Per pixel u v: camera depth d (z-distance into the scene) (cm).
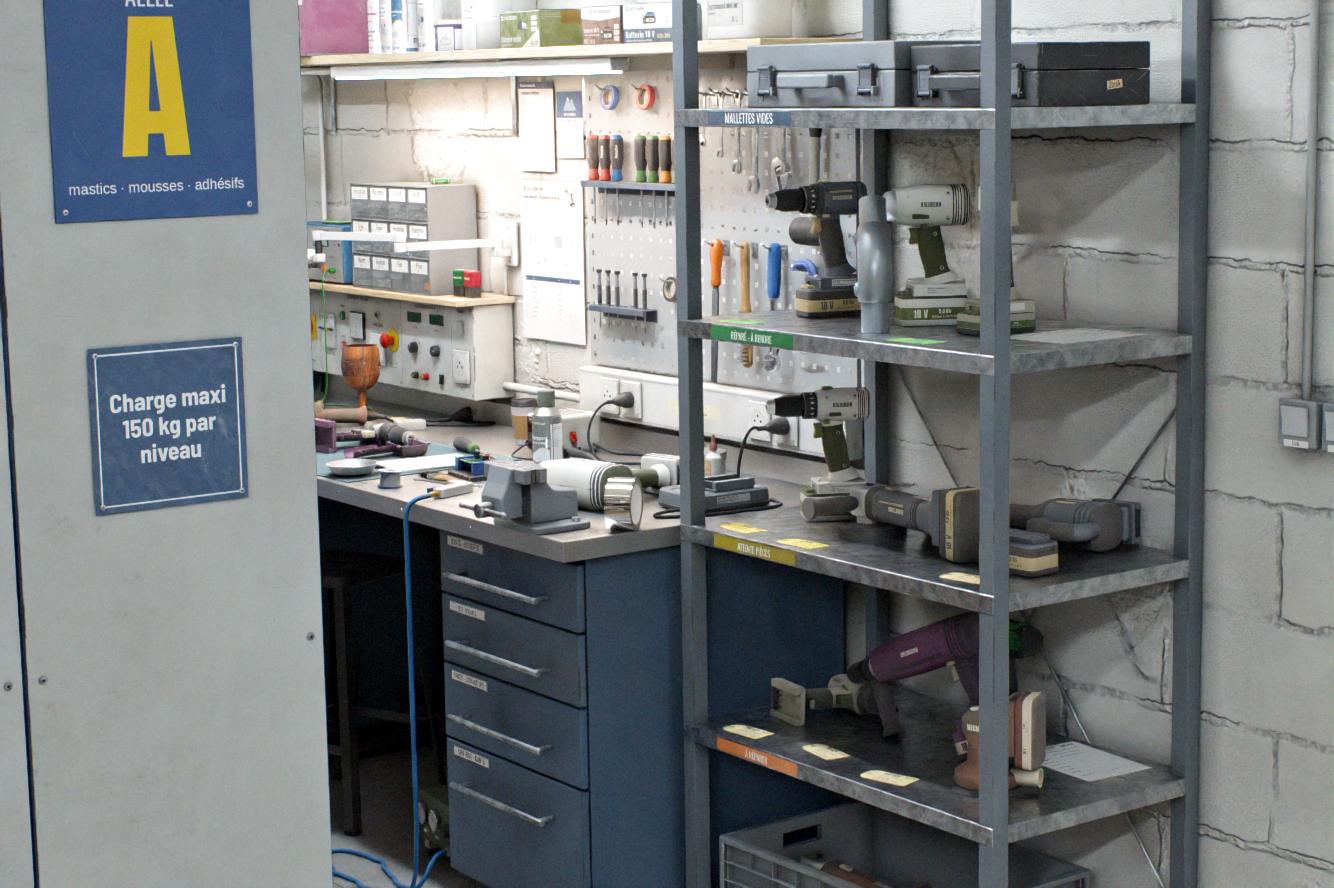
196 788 299.1
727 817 479.1
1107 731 440.8
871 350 406.5
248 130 293.1
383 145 636.9
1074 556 419.1
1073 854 451.3
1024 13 439.6
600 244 555.4
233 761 301.7
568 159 566.1
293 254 298.9
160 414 290.5
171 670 295.4
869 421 480.1
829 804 494.7
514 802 478.3
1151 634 429.5
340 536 609.6
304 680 306.4
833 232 449.0
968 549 414.5
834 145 484.0
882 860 485.2
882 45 417.0
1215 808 421.2
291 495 302.4
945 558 416.9
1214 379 411.5
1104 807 409.2
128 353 287.2
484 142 595.7
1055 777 422.3
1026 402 449.4
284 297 298.8
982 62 377.8
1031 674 455.7
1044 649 452.1
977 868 462.8
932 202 427.0
